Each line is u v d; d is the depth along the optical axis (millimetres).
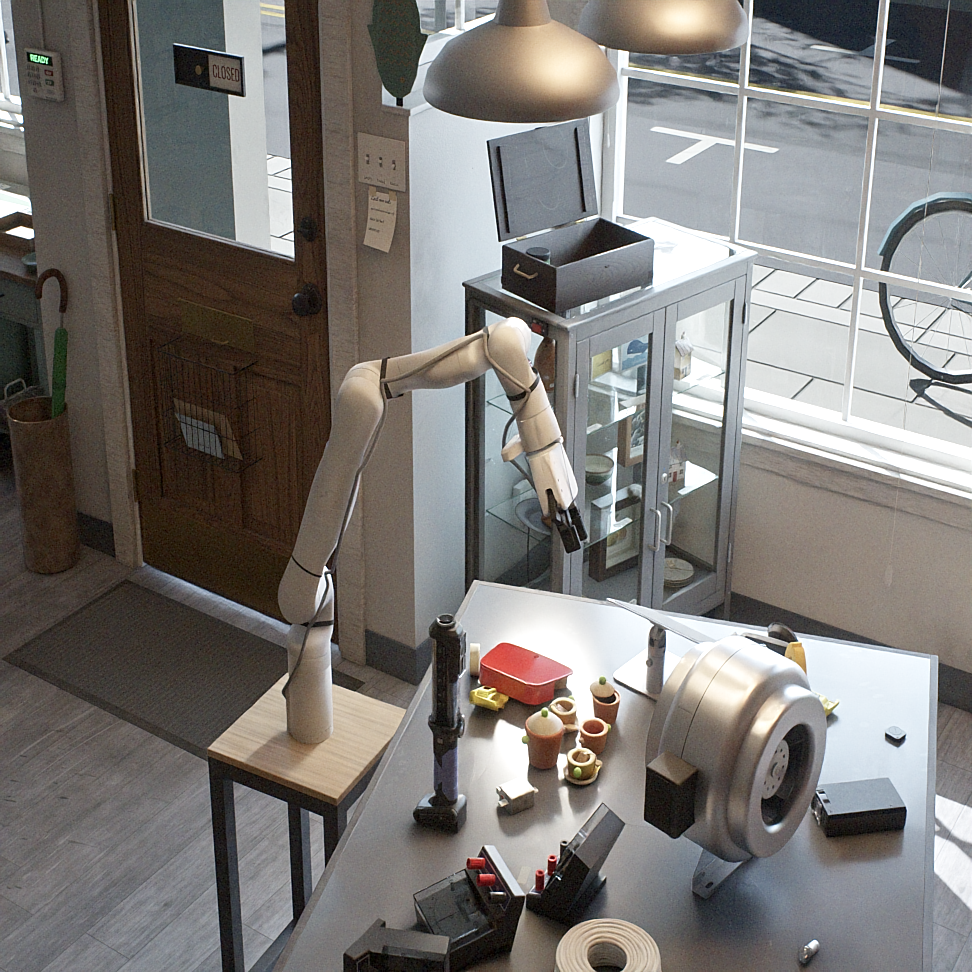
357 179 4400
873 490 4706
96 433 5384
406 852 2746
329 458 3024
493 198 4219
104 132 4923
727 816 2532
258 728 3361
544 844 2766
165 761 4527
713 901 2644
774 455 4863
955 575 4652
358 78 4292
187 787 4426
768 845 2587
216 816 3353
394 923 2594
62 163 5075
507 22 2322
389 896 2650
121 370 5212
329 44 4292
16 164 6503
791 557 4953
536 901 2610
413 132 4268
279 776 3221
